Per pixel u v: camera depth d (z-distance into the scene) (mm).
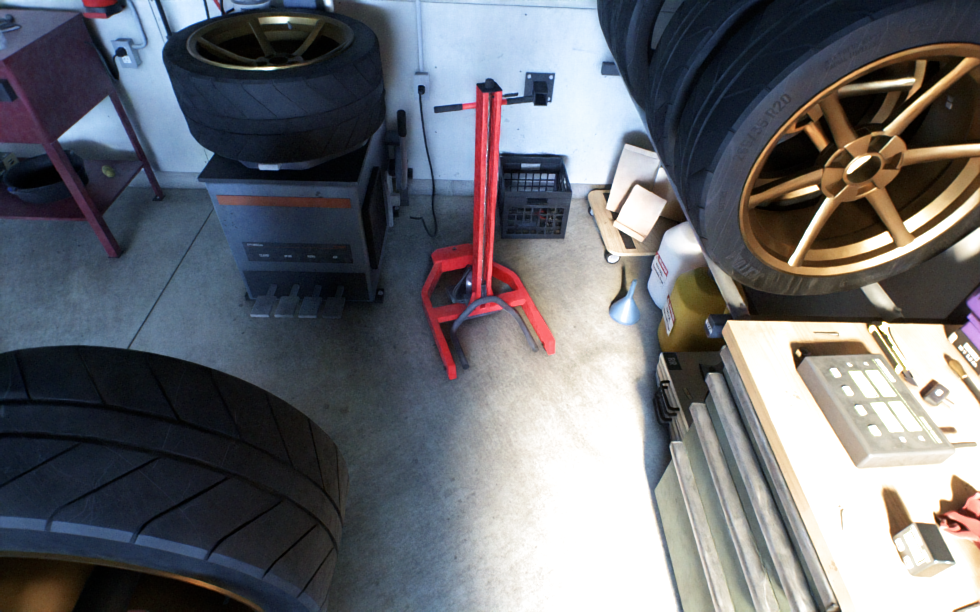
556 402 2027
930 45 922
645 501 1763
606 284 2514
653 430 1957
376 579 1559
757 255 1254
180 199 2854
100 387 741
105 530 639
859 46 926
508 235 2715
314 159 1799
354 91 1746
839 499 869
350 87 1726
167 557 676
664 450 1901
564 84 2552
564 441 1910
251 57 2014
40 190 2367
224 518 726
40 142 2083
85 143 2736
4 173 2417
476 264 2076
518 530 1678
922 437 906
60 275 2404
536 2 2299
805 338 1122
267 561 753
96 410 716
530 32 2384
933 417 992
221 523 719
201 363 2088
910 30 909
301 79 1609
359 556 1603
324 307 2331
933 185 1219
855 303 1698
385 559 1600
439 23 2353
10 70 1898
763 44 1034
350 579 1556
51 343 2128
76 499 644
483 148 1714
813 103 995
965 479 904
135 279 2406
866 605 757
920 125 1380
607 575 1594
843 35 918
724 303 1947
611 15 1982
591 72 2513
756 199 1158
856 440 905
